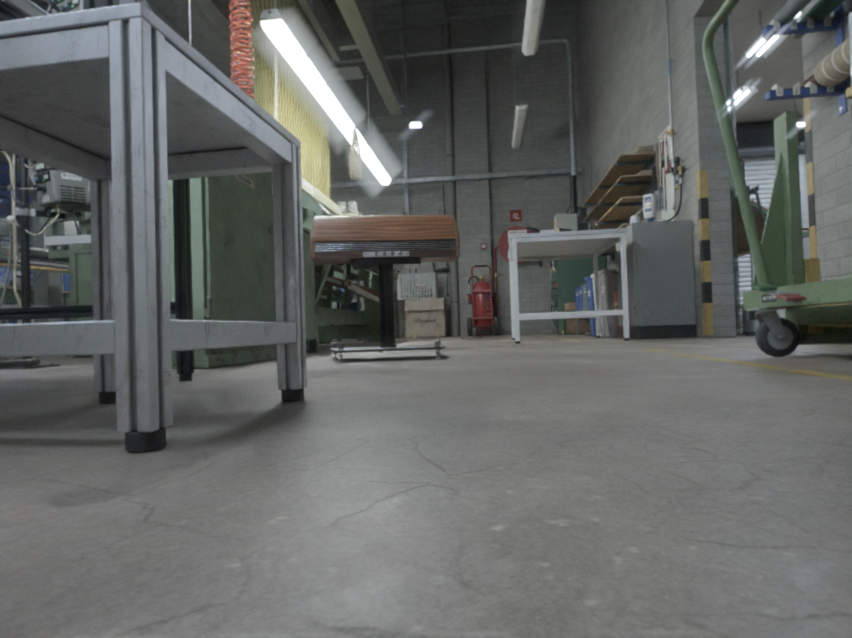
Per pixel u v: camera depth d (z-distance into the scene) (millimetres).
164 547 319
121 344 587
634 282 4217
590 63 7946
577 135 9055
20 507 405
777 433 586
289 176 989
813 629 215
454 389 1108
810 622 220
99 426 773
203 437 664
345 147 9544
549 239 4018
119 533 345
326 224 2324
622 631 218
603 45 7051
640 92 5451
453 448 561
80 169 985
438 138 9343
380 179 6867
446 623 228
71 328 599
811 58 2593
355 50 9549
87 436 696
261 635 223
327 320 4858
